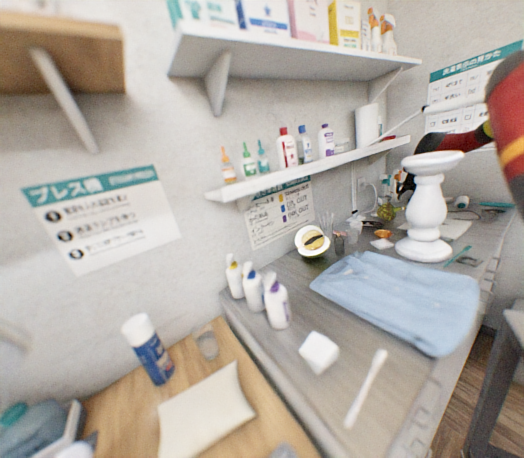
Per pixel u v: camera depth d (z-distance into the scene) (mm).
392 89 1165
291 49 550
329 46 612
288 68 674
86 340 556
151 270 619
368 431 323
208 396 449
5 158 416
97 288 548
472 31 866
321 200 1027
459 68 931
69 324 527
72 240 498
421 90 1065
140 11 495
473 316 449
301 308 598
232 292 698
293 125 834
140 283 608
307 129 883
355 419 340
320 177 990
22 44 284
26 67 333
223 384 473
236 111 682
